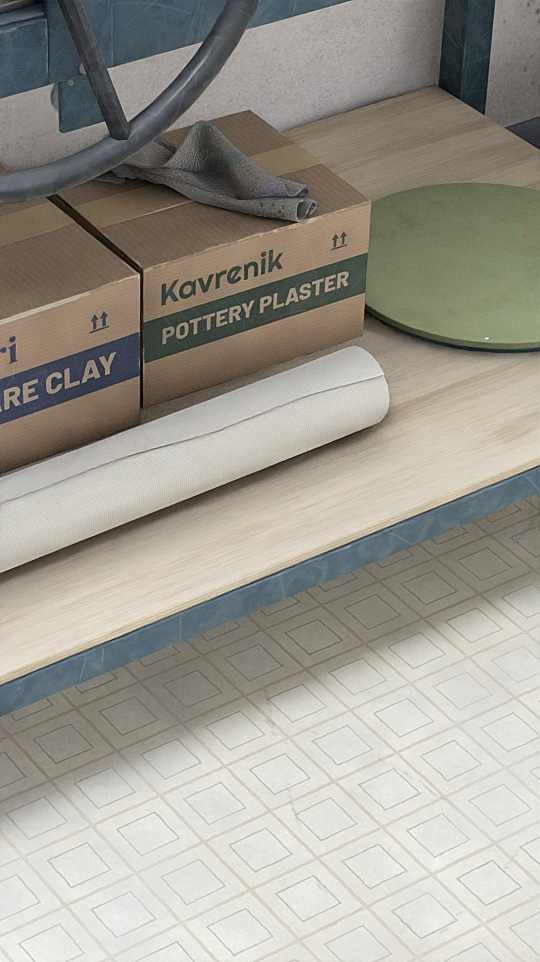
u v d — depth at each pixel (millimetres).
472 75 3013
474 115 2974
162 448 2277
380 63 3022
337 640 2524
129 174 2488
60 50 1813
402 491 2359
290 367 2524
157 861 2264
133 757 2374
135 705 2435
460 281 2634
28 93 2736
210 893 2233
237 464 2317
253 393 2339
